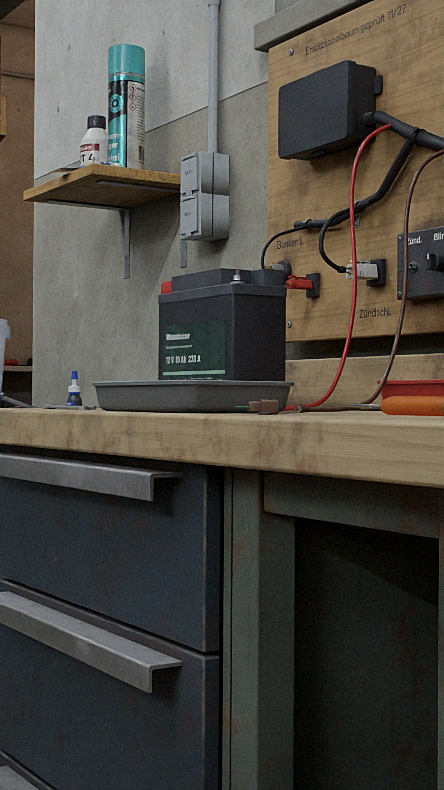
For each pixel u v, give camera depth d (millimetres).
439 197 1343
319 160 1546
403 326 1395
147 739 1056
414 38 1383
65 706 1215
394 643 1064
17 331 4590
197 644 980
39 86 2502
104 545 1138
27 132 4614
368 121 1425
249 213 1774
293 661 953
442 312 1336
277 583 945
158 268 2027
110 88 1985
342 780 1031
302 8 1612
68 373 2357
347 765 1035
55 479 1159
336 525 1029
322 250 1390
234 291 1305
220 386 1027
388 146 1423
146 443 995
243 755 949
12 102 4581
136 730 1075
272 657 942
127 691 1091
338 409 1176
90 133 2063
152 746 1047
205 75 1891
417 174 1280
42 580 1272
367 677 1047
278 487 918
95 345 2247
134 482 1009
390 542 1062
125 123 1971
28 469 1221
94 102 2259
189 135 1937
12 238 4579
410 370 1393
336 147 1480
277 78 1635
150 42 2059
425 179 1364
